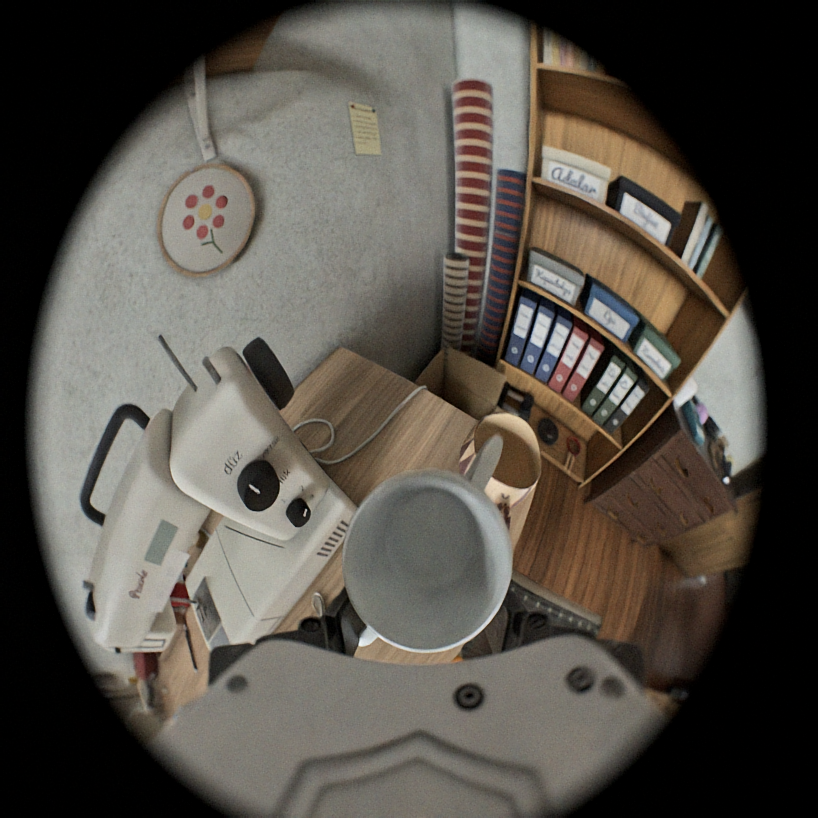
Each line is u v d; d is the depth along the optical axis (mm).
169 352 73
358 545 92
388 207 428
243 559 199
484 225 599
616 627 355
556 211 397
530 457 247
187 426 86
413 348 950
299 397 472
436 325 1047
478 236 642
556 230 459
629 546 578
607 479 646
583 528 779
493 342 1012
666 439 258
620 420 513
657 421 326
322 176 244
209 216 128
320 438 401
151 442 68
